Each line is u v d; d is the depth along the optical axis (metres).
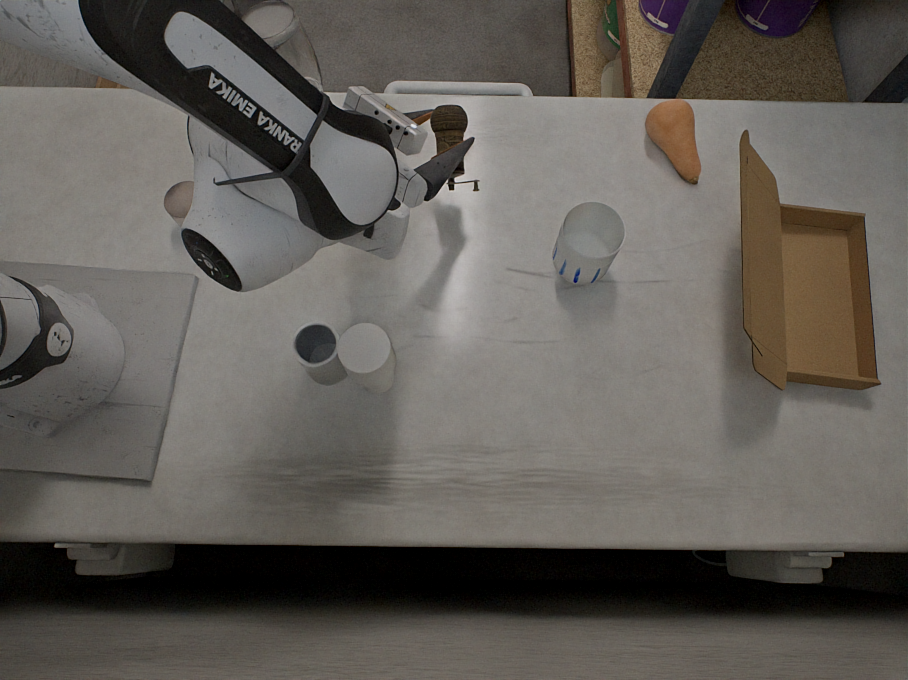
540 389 0.762
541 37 2.042
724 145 0.881
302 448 0.735
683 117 0.819
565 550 1.526
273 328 0.783
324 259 0.815
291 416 0.747
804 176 0.866
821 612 0.888
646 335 0.787
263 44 0.351
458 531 0.707
